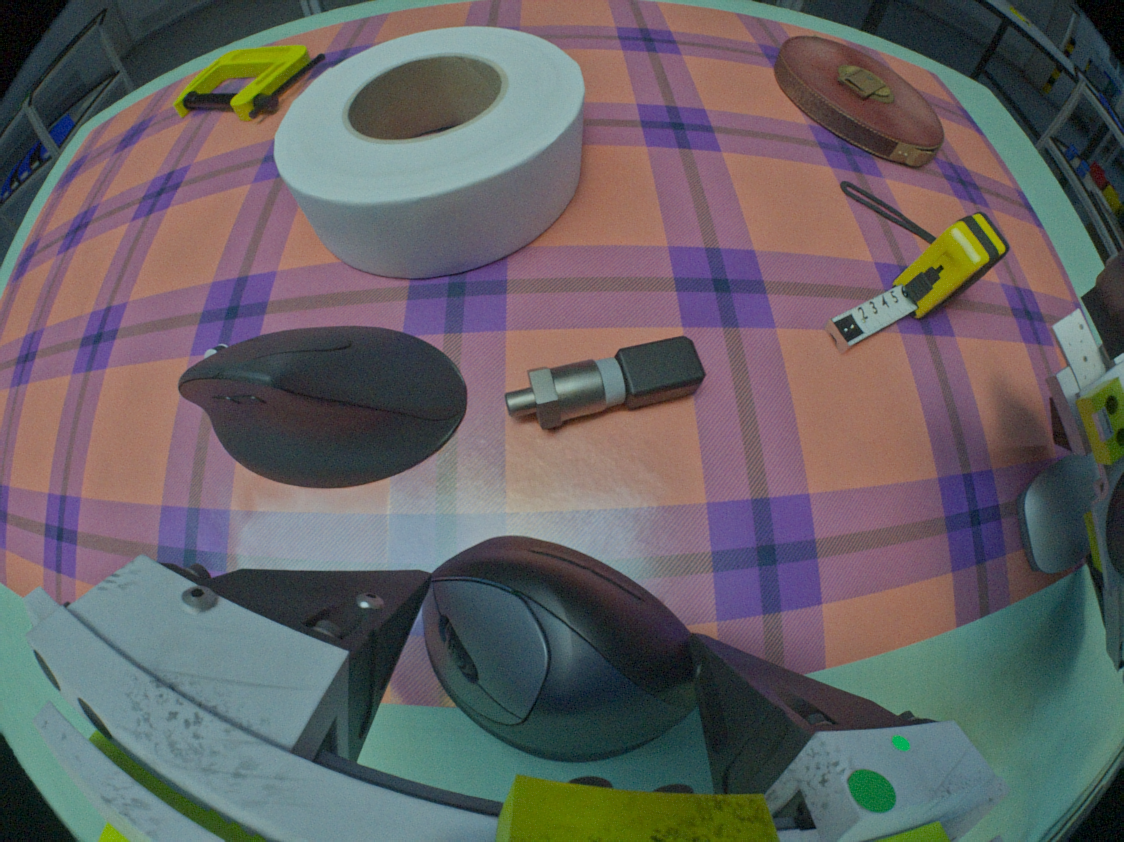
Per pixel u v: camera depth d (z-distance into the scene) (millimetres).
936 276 188
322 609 72
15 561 144
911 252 231
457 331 201
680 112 260
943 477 184
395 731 146
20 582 140
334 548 168
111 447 175
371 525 172
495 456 183
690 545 173
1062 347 137
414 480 178
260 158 243
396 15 313
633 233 222
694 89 271
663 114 258
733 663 102
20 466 165
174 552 162
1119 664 86
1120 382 96
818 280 218
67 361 191
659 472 183
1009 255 242
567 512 176
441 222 176
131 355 193
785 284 216
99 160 266
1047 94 2352
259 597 66
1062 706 137
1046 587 165
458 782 141
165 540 163
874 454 187
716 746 92
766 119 264
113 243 223
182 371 191
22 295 212
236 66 272
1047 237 259
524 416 189
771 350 203
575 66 193
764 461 185
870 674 156
